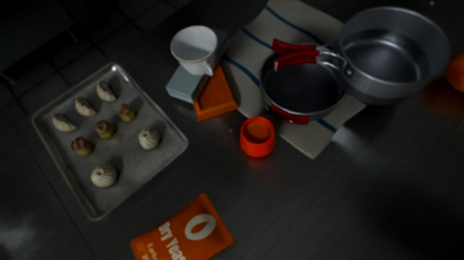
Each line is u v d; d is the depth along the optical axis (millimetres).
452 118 509
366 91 456
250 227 459
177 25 696
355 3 666
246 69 609
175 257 416
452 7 629
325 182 480
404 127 511
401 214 445
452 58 513
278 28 654
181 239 425
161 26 700
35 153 568
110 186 514
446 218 435
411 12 471
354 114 532
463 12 619
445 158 478
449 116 511
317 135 520
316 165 495
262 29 658
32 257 474
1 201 527
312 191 475
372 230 438
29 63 1824
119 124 574
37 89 1712
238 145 529
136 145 548
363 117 528
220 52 591
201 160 523
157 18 1893
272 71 595
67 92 607
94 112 584
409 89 431
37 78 1755
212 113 555
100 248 469
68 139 571
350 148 503
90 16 1790
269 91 573
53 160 556
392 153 491
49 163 554
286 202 472
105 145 555
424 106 526
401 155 488
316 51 460
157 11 1926
